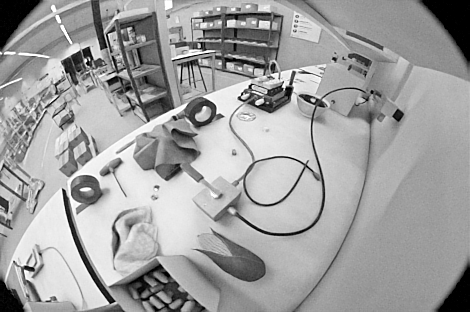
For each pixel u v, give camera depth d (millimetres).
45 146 1719
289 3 85
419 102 154
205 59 3486
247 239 276
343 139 482
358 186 351
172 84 1566
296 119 538
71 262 173
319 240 266
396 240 110
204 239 233
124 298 105
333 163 404
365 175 376
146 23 901
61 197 288
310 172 382
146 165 361
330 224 288
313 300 161
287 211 314
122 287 125
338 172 383
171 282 160
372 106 680
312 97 542
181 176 367
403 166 190
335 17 111
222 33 2444
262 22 1805
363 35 140
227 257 204
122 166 381
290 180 366
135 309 98
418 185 119
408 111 216
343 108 572
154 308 123
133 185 344
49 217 231
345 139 483
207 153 416
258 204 321
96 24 621
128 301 105
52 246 175
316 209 315
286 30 1932
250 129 486
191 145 381
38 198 978
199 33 3168
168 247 257
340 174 379
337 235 268
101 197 313
